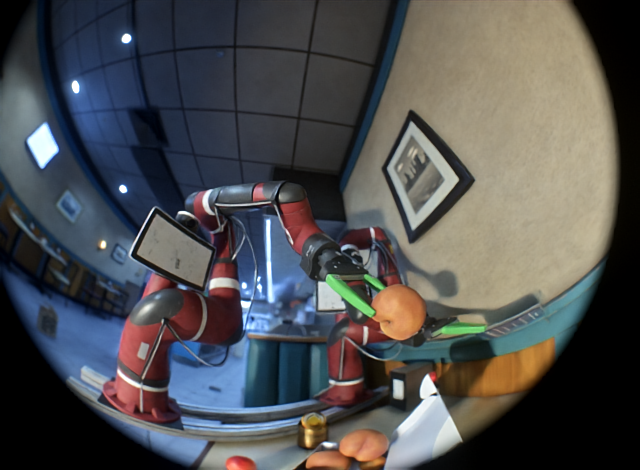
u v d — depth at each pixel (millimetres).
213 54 1252
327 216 1668
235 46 1221
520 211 244
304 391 487
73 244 1479
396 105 988
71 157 1579
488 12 254
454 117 535
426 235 629
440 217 564
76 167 1718
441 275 484
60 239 1176
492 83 338
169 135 1797
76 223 1652
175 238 420
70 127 1464
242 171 2147
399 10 820
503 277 239
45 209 932
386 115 1114
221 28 1108
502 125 321
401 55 905
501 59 278
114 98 1399
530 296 127
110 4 659
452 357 246
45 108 815
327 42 1203
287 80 1428
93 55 966
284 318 1948
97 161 2113
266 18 1080
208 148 1922
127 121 1631
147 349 169
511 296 186
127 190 2613
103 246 2238
